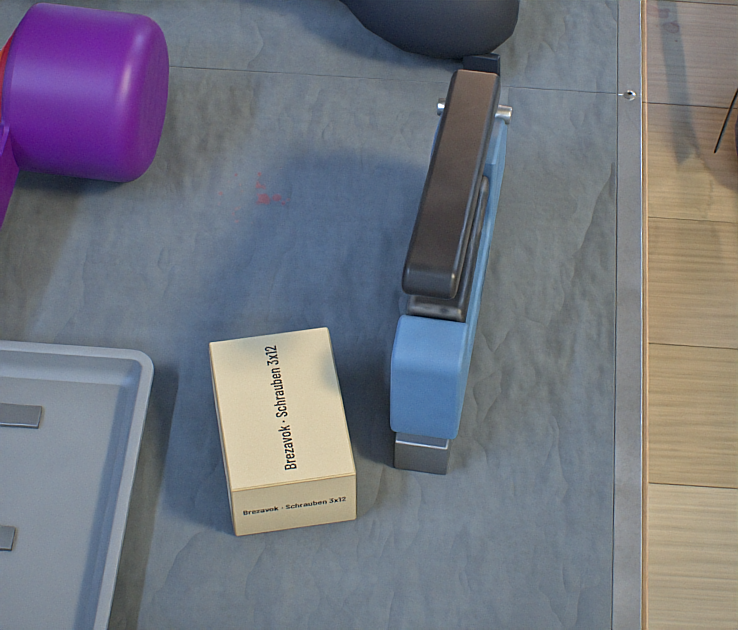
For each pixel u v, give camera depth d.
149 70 0.898
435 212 0.776
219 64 0.986
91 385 0.859
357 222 0.922
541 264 0.907
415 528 0.819
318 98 0.972
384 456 0.842
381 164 0.945
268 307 0.891
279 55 0.990
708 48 2.265
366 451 0.843
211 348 0.834
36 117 0.886
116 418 0.848
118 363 0.857
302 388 0.821
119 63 0.882
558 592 0.801
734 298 2.039
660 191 2.130
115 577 0.788
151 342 0.879
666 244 2.083
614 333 0.883
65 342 0.878
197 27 1.002
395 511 0.825
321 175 0.940
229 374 0.826
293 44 0.995
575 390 0.863
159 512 0.824
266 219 0.923
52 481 0.828
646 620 0.798
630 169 0.944
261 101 0.970
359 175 0.940
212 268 0.905
